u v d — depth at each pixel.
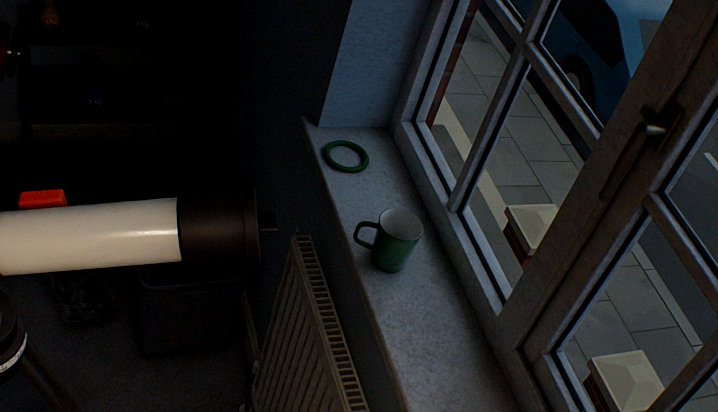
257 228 0.919
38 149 2.705
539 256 1.232
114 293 2.356
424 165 1.607
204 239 0.918
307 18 1.750
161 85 2.547
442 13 1.522
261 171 2.152
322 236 1.695
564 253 1.171
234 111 2.437
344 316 1.585
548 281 1.211
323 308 1.549
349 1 1.510
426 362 1.319
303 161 1.803
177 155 2.818
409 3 1.538
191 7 2.406
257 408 1.976
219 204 0.926
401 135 1.693
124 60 2.607
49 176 2.628
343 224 1.507
